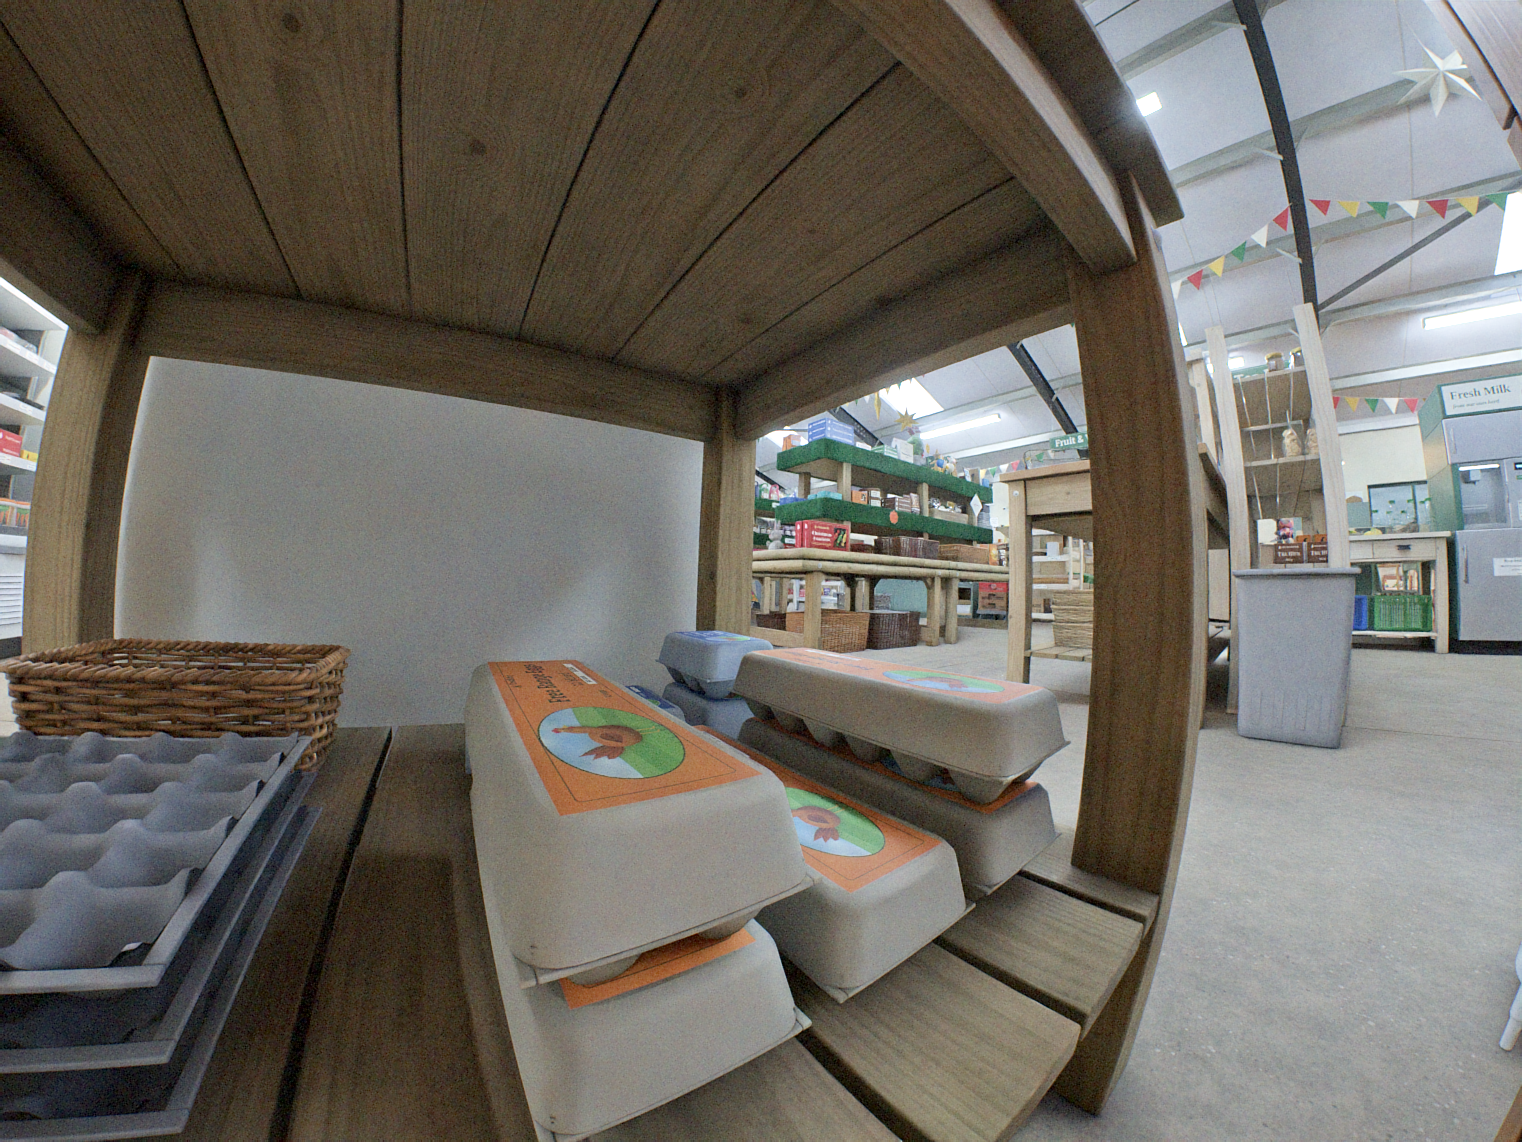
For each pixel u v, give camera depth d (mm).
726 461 777
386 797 349
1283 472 1320
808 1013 183
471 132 271
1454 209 2248
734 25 210
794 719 420
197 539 444
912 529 3649
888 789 316
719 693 547
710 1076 125
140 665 316
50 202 182
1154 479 278
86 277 249
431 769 424
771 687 429
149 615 402
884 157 310
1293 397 1341
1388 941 290
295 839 222
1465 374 3342
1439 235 2408
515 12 188
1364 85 2017
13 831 84
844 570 2884
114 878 100
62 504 274
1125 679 286
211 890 112
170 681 247
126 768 162
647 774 158
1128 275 286
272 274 383
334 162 268
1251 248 3873
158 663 329
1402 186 2433
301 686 314
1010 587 1755
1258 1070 221
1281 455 1972
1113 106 230
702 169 330
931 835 240
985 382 7893
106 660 285
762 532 5582
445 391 563
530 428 727
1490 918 246
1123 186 281
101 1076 60
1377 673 1602
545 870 111
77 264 233
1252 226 3669
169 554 421
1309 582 942
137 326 325
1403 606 2171
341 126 238
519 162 307
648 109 271
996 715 261
